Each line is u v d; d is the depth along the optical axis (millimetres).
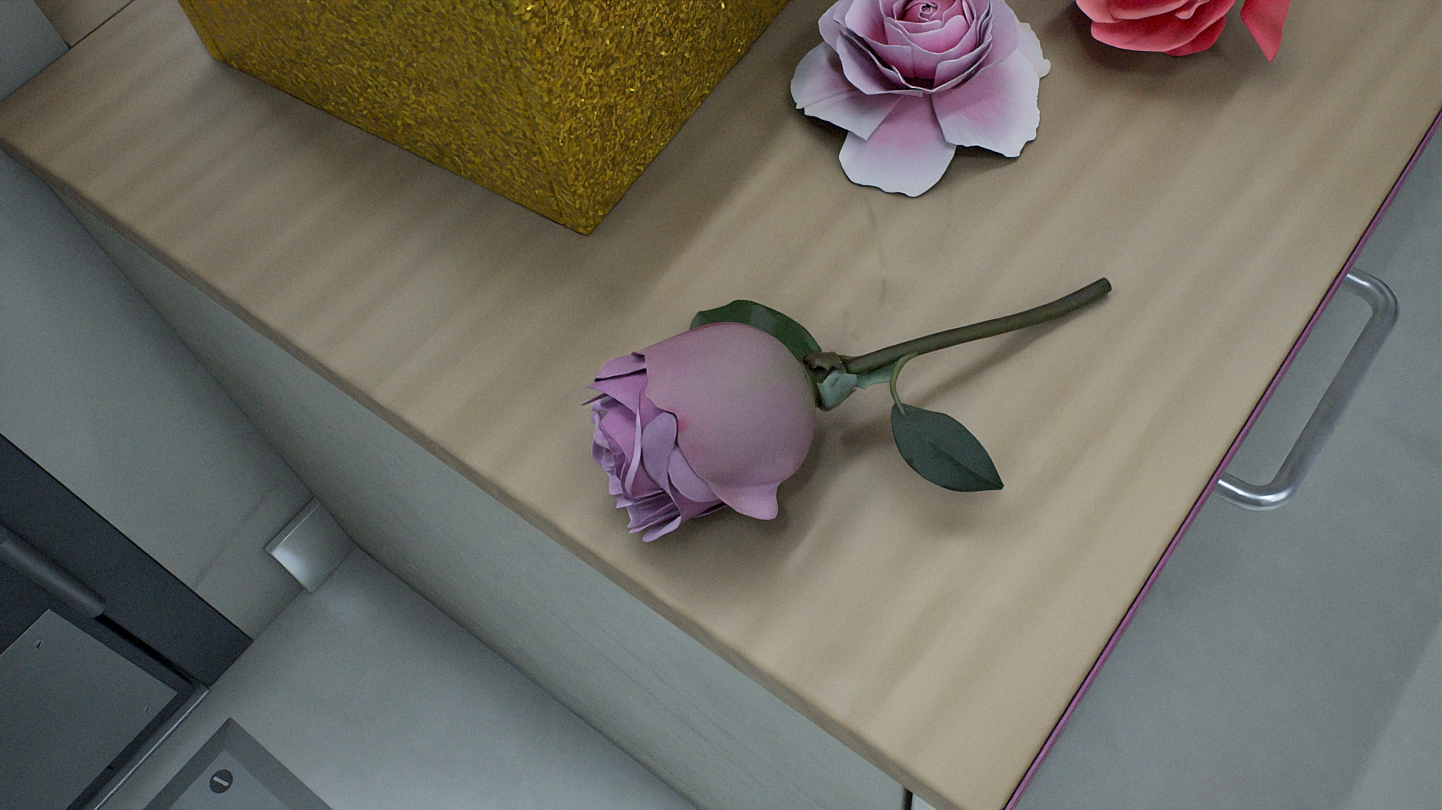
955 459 389
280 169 521
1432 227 1001
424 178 510
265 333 495
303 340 472
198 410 756
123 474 732
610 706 710
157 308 667
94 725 818
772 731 468
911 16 468
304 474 811
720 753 586
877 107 485
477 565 628
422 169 512
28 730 771
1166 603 859
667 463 369
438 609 913
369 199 507
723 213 484
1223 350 428
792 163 494
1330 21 504
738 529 411
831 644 387
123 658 809
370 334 470
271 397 645
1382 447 904
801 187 487
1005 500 407
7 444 655
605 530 416
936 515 407
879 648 385
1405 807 774
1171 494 402
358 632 910
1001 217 469
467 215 497
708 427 371
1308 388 936
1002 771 362
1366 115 477
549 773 841
